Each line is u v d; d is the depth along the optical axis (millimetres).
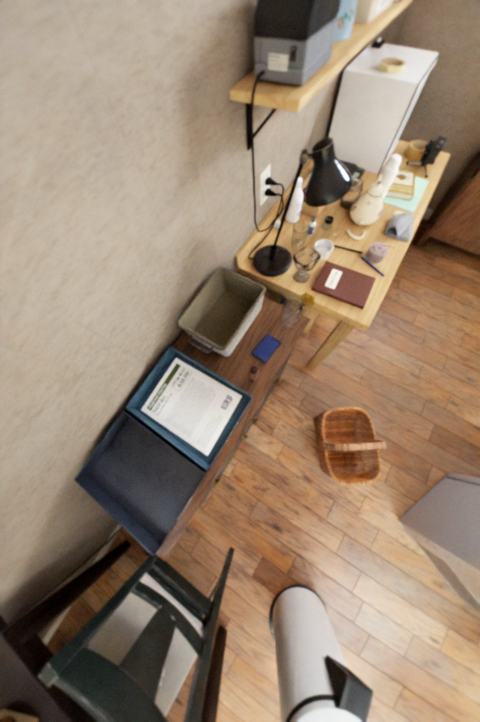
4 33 180
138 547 1258
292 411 1425
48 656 611
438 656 964
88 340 470
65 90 244
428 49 1086
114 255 423
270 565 1172
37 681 514
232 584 1159
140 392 681
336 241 891
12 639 562
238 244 829
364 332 1547
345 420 1375
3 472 434
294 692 643
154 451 655
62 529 741
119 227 403
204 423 666
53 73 227
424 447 1280
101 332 490
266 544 1206
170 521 591
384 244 817
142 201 415
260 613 1104
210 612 807
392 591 1077
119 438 677
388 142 877
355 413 1281
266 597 1125
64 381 466
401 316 1558
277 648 861
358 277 809
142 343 636
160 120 361
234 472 1343
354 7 428
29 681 513
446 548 844
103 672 411
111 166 337
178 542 1249
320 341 1557
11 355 348
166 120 369
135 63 286
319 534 1196
